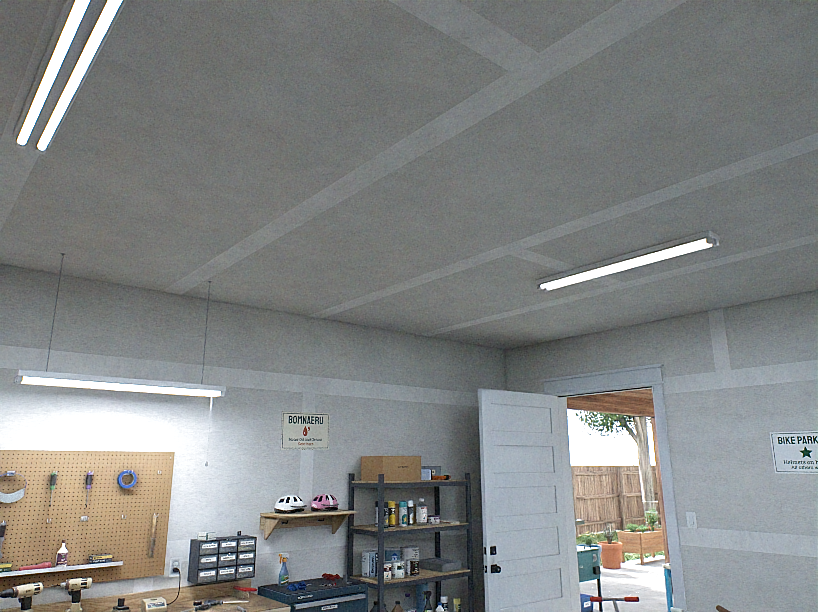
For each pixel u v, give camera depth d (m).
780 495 4.516
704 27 1.817
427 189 2.869
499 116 2.274
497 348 6.733
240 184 2.810
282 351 5.044
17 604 3.606
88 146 2.473
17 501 3.682
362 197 2.951
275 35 1.843
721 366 4.984
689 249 3.527
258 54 1.927
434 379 6.055
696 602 4.850
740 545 4.670
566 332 5.945
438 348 6.172
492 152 2.534
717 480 4.871
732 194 2.937
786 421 4.562
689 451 5.076
